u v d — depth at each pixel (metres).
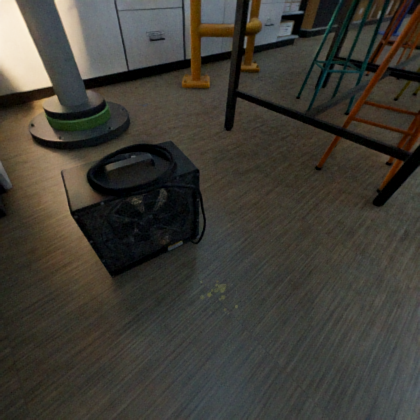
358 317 0.589
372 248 0.744
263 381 0.491
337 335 0.558
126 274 0.661
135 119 1.382
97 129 1.183
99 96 1.261
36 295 0.612
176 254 0.712
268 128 1.336
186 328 0.562
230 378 0.493
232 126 1.291
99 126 1.207
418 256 0.726
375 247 0.747
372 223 0.822
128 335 0.548
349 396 0.476
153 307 0.596
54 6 0.924
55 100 1.207
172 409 0.456
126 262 0.652
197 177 0.556
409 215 0.855
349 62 1.582
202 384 0.485
